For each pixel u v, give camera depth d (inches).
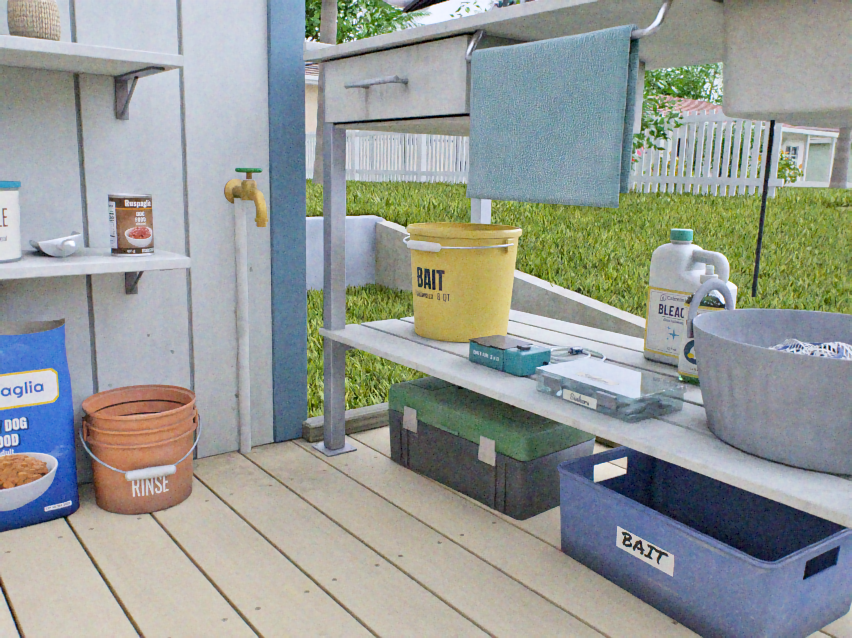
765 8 36.34
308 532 53.87
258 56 64.22
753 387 37.39
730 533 52.41
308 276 187.64
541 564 50.22
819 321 46.69
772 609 39.65
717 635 41.68
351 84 56.74
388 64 55.67
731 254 210.62
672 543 43.48
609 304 148.49
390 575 48.41
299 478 63.22
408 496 60.23
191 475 59.38
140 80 58.69
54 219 56.58
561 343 63.87
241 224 64.47
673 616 44.17
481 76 45.92
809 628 42.70
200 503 58.09
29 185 55.18
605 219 244.09
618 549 47.21
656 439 41.04
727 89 38.72
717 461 38.06
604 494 47.58
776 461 37.90
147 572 48.07
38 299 56.82
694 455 38.81
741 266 197.03
